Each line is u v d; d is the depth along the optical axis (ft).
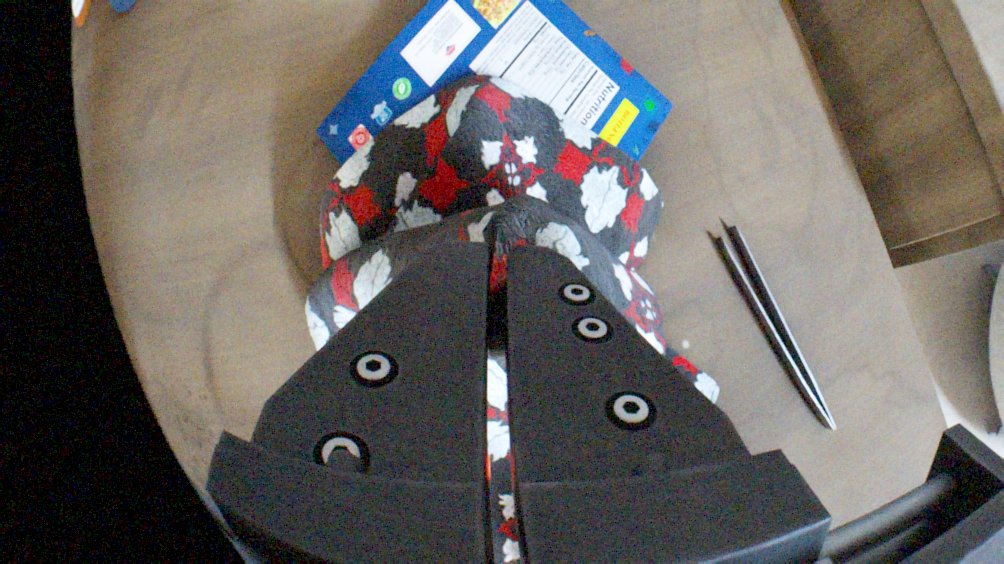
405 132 0.634
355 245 0.574
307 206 0.641
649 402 0.224
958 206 1.002
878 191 1.234
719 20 1.082
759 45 1.094
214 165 0.580
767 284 0.885
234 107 0.633
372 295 0.397
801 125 1.051
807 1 1.370
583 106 0.768
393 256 0.401
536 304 0.287
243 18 0.692
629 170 0.739
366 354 0.195
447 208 0.548
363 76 0.650
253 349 0.506
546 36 0.790
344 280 0.412
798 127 1.047
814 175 1.014
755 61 1.073
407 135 0.634
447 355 0.218
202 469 0.310
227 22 0.673
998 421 3.770
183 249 0.492
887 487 0.786
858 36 1.213
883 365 0.893
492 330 0.323
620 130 0.775
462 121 0.607
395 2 0.833
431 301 0.257
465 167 0.572
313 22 0.753
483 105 0.633
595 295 0.314
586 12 0.974
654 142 0.920
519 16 0.786
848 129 1.305
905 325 0.946
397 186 0.599
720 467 0.166
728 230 0.902
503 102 0.671
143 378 0.274
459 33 0.736
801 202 0.979
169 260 0.465
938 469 0.208
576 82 0.779
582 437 0.192
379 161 0.602
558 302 0.296
